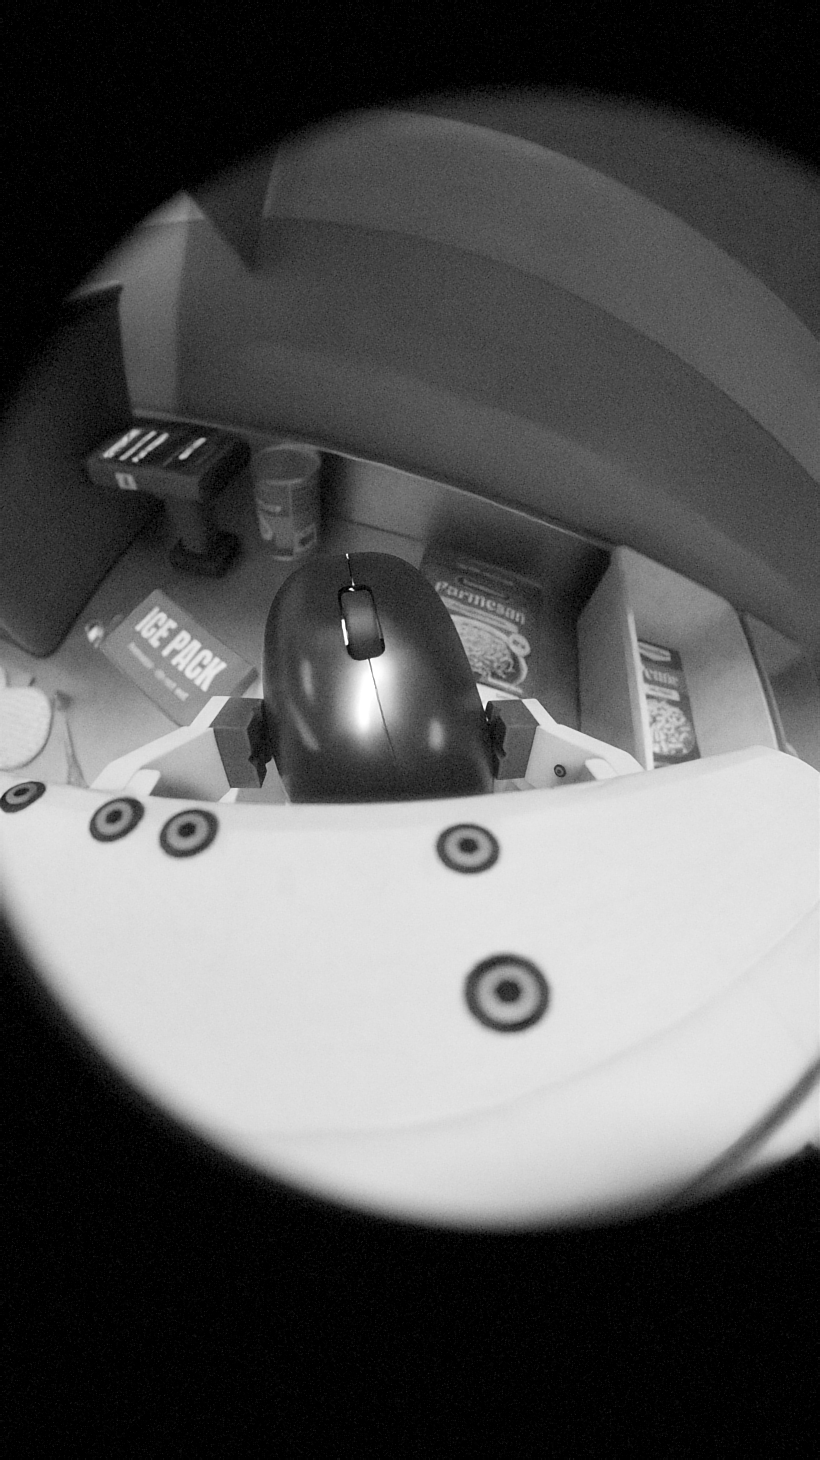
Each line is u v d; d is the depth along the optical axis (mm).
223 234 96
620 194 126
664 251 164
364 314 221
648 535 442
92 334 87
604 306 217
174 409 259
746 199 69
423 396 301
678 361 250
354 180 108
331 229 144
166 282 128
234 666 255
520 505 410
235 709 66
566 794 52
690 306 202
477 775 81
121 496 219
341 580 79
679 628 511
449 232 162
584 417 316
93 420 140
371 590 80
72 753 155
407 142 85
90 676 191
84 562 193
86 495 169
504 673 365
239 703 69
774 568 458
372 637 72
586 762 74
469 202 140
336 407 303
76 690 178
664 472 360
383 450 354
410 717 72
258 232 122
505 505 397
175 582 275
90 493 173
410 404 308
